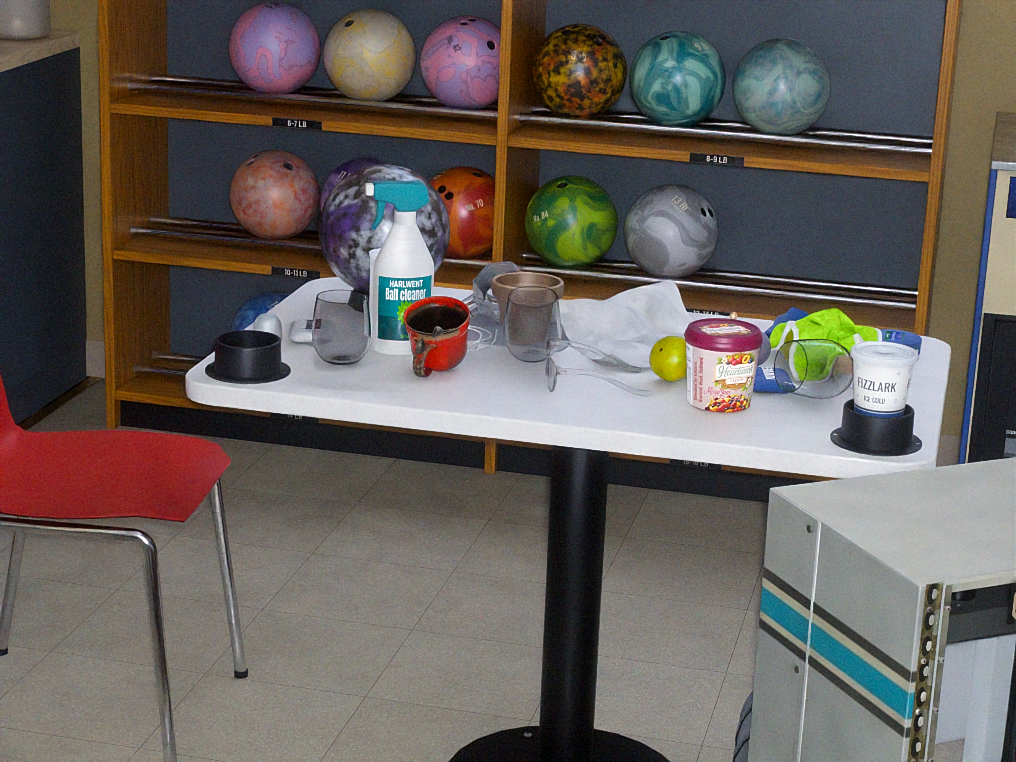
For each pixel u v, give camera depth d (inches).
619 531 180.79
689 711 148.41
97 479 138.56
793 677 102.97
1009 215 166.69
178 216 208.07
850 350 125.28
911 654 93.47
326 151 202.47
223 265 193.64
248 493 186.07
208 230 204.44
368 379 123.08
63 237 206.80
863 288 189.14
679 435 115.58
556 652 133.11
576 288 188.98
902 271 192.63
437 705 147.79
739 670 155.16
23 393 201.95
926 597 92.62
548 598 132.83
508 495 188.09
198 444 143.79
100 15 189.28
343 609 162.91
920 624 93.01
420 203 125.87
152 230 198.88
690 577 171.67
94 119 208.25
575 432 116.38
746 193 193.98
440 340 122.75
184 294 210.33
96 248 212.22
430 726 144.69
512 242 190.04
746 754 128.02
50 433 145.74
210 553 172.61
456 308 125.30
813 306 186.23
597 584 132.24
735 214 194.78
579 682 133.56
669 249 186.04
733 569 173.65
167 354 207.60
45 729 142.09
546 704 134.66
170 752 133.73
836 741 99.94
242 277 208.32
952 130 188.88
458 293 142.08
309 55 191.40
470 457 194.37
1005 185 166.12
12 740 140.42
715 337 118.18
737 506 187.67
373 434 196.03
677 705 149.24
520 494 188.45
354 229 132.75
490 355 128.63
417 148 200.23
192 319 210.91
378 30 188.02
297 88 193.57
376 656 155.05
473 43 185.80
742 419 118.66
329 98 191.13
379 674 152.18
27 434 145.34
